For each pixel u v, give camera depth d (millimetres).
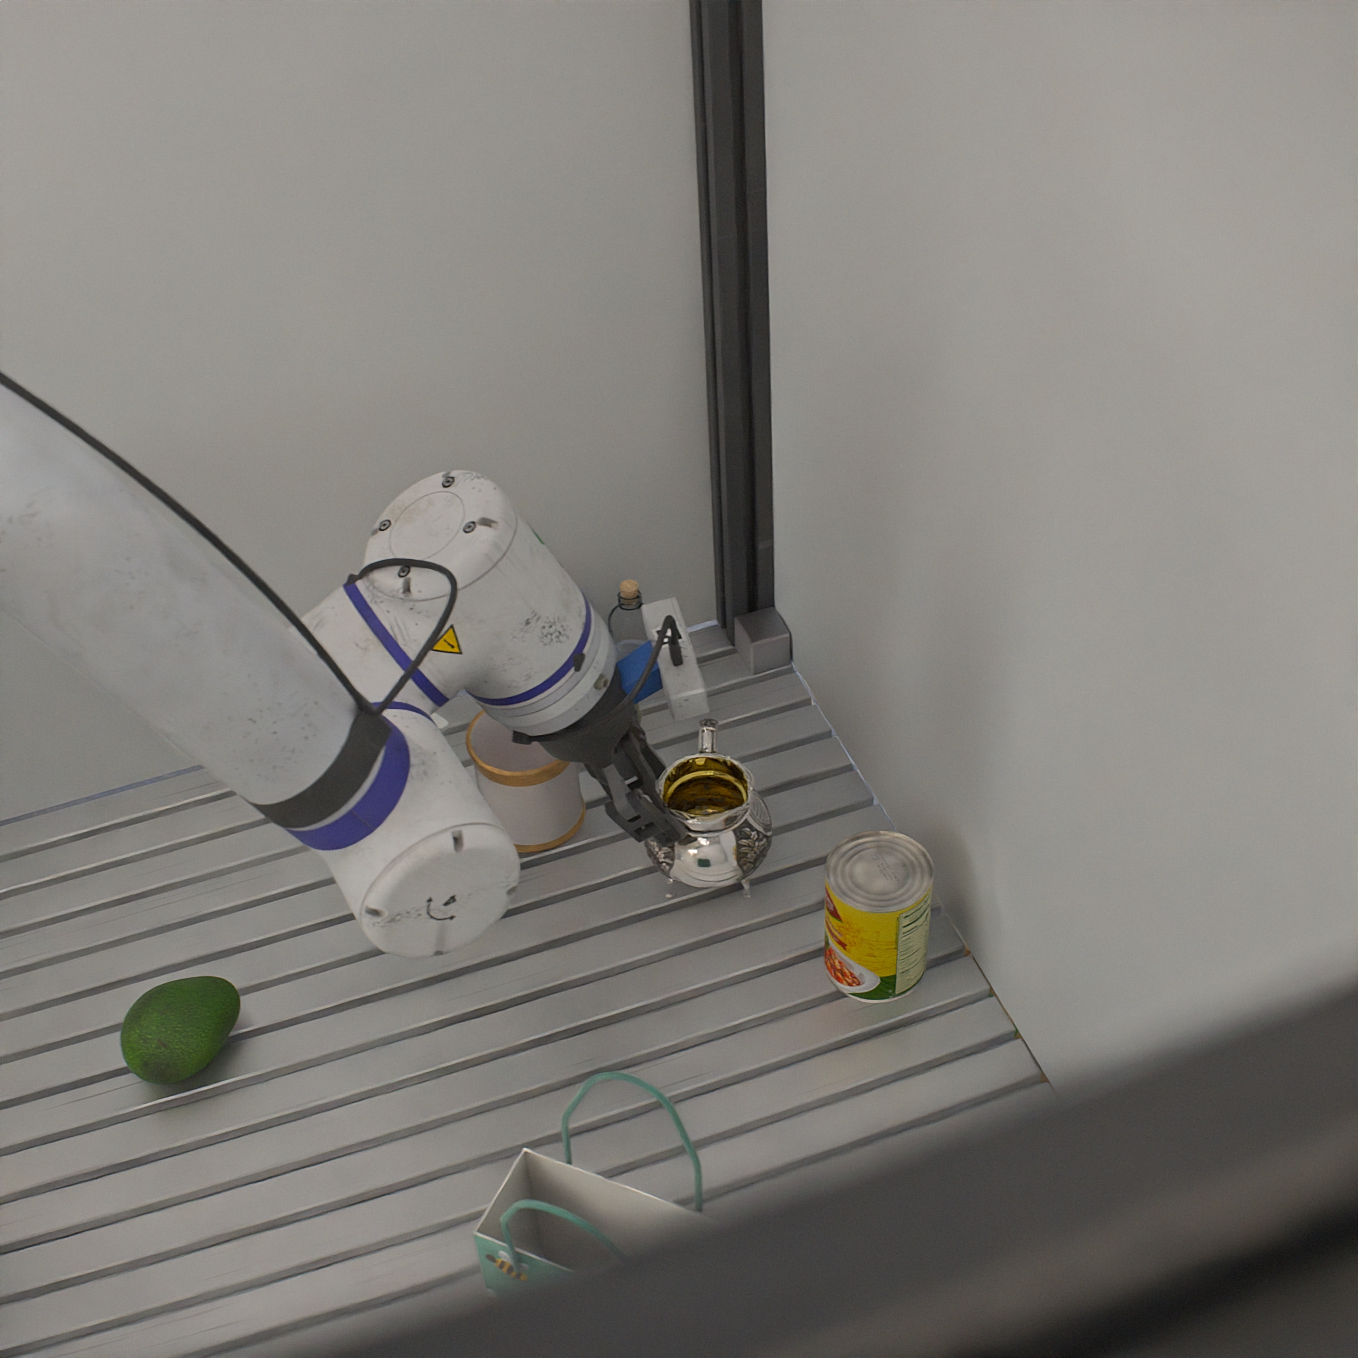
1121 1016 1214
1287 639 907
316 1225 1306
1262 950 1010
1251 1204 122
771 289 1480
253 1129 1376
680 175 1440
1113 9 891
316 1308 1259
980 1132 126
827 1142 1340
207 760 1032
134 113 1257
